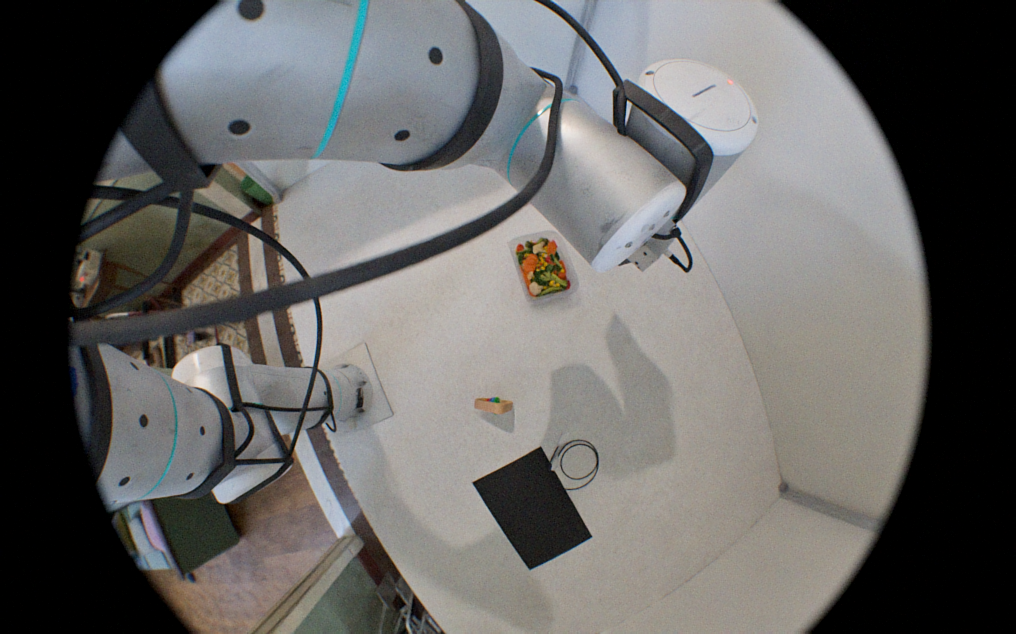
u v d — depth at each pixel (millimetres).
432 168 137
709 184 158
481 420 615
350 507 1233
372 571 1102
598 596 528
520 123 159
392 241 688
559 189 167
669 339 656
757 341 604
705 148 116
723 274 652
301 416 259
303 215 704
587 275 681
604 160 143
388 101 78
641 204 138
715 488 583
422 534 560
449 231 75
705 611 393
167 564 662
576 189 158
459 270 676
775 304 506
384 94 74
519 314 659
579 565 549
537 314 660
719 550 543
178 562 593
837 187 247
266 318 1408
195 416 125
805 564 306
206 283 1444
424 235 692
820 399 418
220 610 937
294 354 1375
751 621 283
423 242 69
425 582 532
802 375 468
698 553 545
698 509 573
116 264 776
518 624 509
